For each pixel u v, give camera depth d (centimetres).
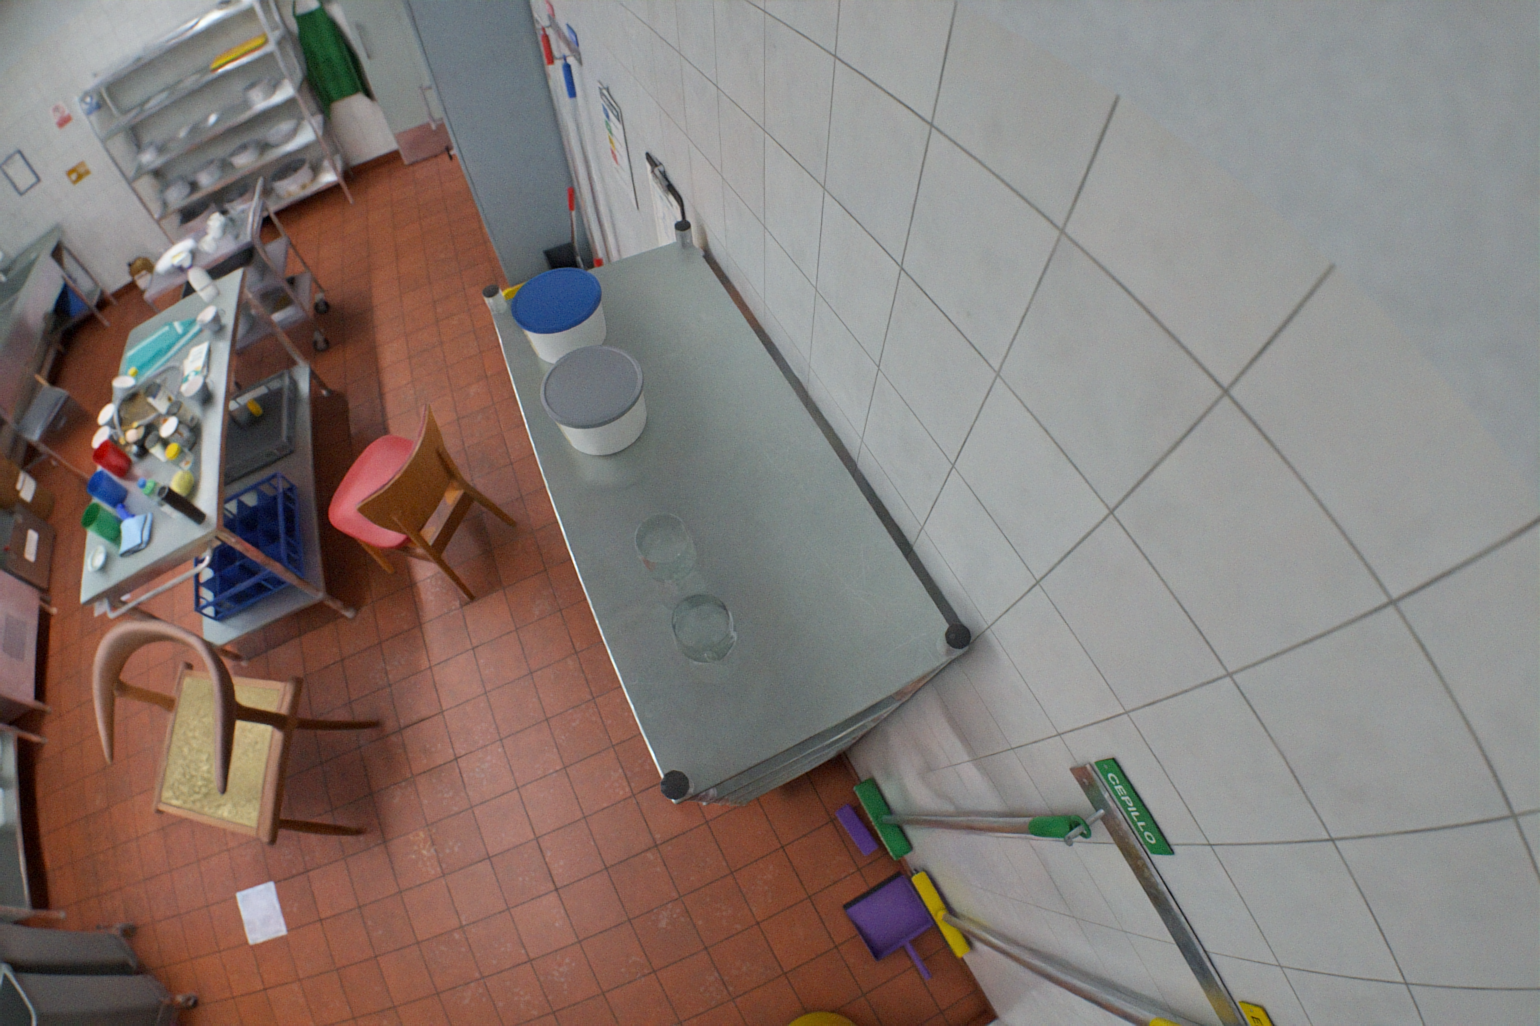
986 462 56.8
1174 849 49.2
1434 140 14.9
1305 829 33.2
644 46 93.7
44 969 87.1
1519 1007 15.1
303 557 215.4
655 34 86.4
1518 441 16.0
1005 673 70.2
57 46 178.4
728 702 69.3
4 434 234.5
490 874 185.2
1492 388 16.5
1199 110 24.2
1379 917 27.2
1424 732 23.3
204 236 234.9
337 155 376.1
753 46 61.1
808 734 67.8
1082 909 73.5
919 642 73.6
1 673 157.4
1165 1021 53.7
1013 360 47.0
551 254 275.1
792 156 65.3
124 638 131.4
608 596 75.2
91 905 145.9
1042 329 42.5
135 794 177.2
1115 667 49.7
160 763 144.1
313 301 326.0
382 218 368.1
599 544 78.7
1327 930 32.1
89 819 165.8
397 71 340.9
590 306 88.1
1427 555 21.6
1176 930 51.2
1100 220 33.4
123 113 244.8
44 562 217.9
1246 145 22.9
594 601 74.8
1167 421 35.2
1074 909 76.1
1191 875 47.7
